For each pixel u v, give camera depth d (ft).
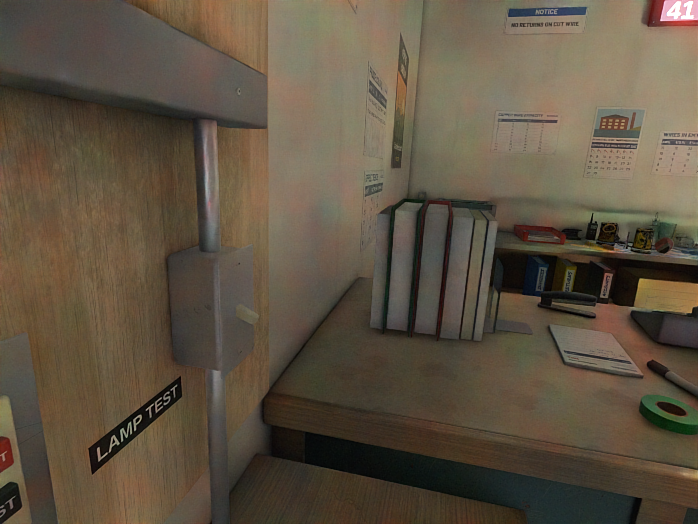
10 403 0.543
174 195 1.090
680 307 7.911
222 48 1.243
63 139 0.759
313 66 2.428
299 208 2.440
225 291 1.077
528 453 1.859
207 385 1.217
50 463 0.802
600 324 3.437
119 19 0.681
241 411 1.636
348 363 2.547
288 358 2.520
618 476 1.788
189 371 1.244
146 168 0.978
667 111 8.340
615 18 8.177
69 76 0.603
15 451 0.543
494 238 2.760
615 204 8.952
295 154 2.285
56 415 0.804
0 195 0.661
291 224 2.335
